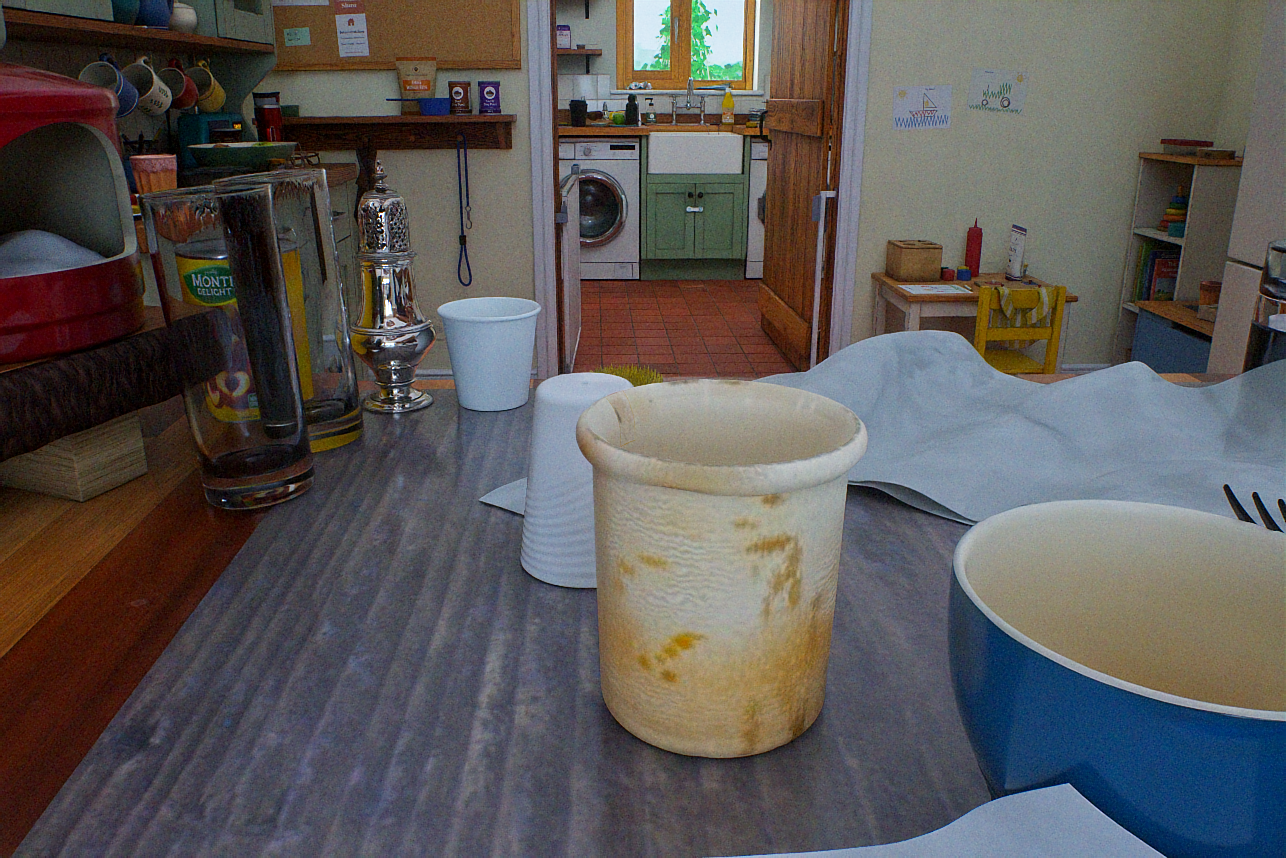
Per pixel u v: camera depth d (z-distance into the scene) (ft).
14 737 0.952
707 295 18.349
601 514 0.910
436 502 1.511
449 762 0.921
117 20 6.424
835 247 11.684
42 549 1.357
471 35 10.685
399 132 10.972
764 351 14.385
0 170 1.623
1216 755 0.589
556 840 0.824
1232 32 11.029
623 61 20.631
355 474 1.620
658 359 13.945
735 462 1.057
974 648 0.713
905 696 1.024
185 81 7.225
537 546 1.261
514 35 10.690
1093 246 11.807
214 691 1.026
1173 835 0.625
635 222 19.317
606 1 19.713
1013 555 0.877
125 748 0.931
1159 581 0.888
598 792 0.882
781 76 13.828
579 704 1.011
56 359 1.401
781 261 14.175
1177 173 11.433
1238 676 0.843
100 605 1.208
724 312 16.942
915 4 10.822
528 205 11.365
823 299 12.087
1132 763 0.616
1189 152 10.935
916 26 10.899
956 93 11.156
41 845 0.803
